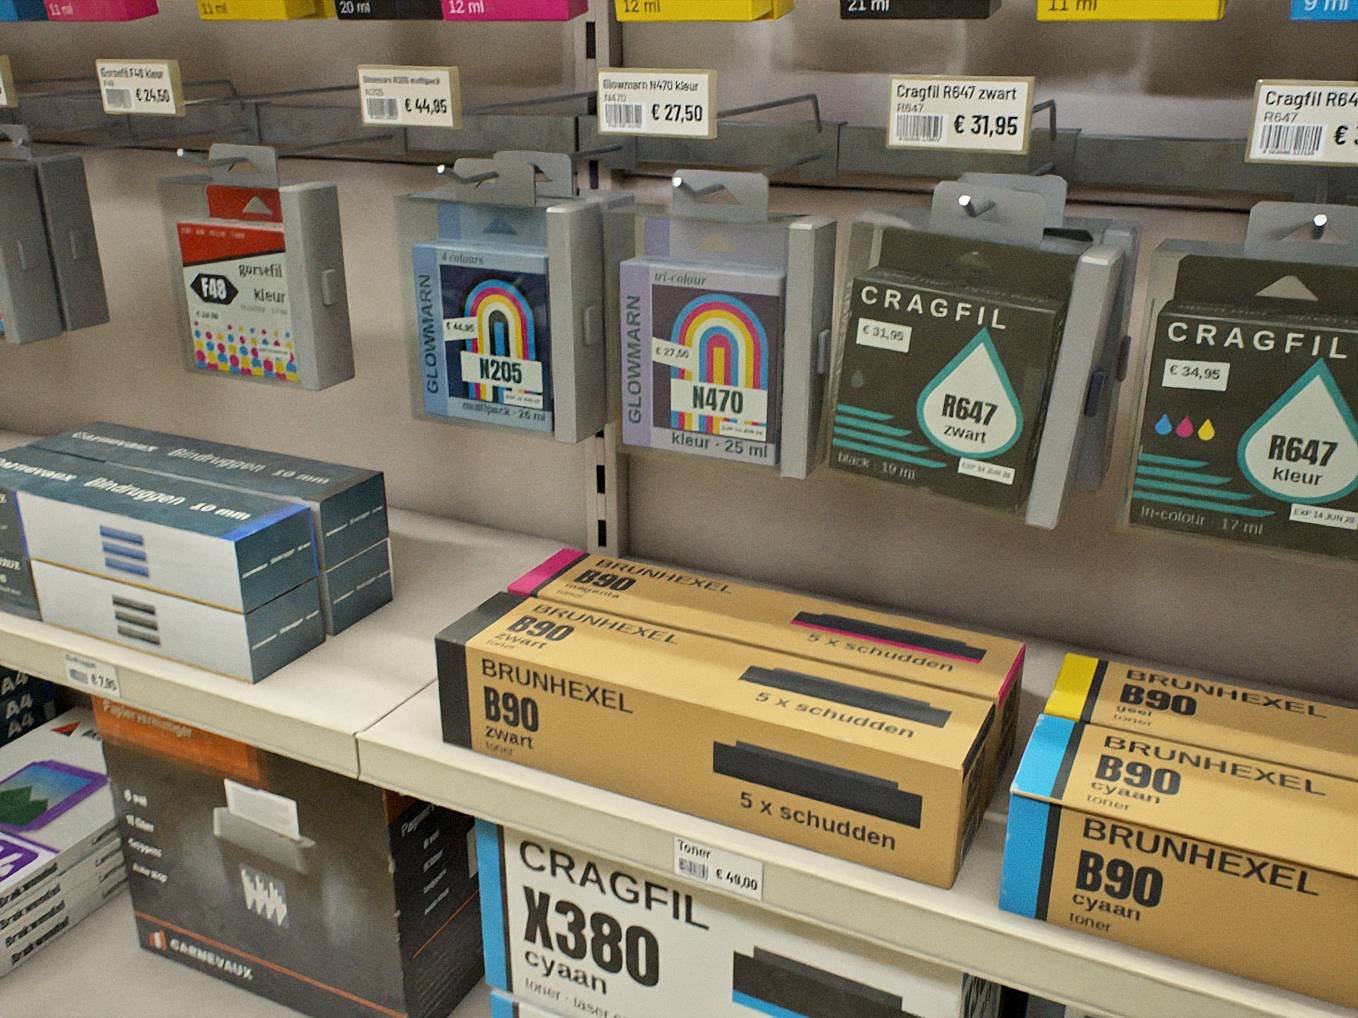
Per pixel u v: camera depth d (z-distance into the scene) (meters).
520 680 0.755
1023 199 0.645
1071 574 0.920
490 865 0.908
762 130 0.868
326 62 1.067
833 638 0.772
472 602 0.999
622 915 0.862
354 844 1.034
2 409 1.423
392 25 1.026
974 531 0.943
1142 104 0.796
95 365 1.327
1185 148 0.753
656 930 0.851
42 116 1.178
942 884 0.666
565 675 0.737
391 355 1.141
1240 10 0.756
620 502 1.064
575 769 0.758
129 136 1.134
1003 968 0.645
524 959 0.924
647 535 1.079
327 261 0.872
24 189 0.995
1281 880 0.580
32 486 0.931
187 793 1.110
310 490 0.924
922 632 0.779
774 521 1.018
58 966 1.206
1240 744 0.658
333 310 0.886
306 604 0.908
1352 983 0.582
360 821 1.021
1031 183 0.690
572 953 0.898
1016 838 0.633
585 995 0.906
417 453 1.166
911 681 0.728
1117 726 0.677
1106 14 0.606
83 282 1.057
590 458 1.055
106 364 1.319
